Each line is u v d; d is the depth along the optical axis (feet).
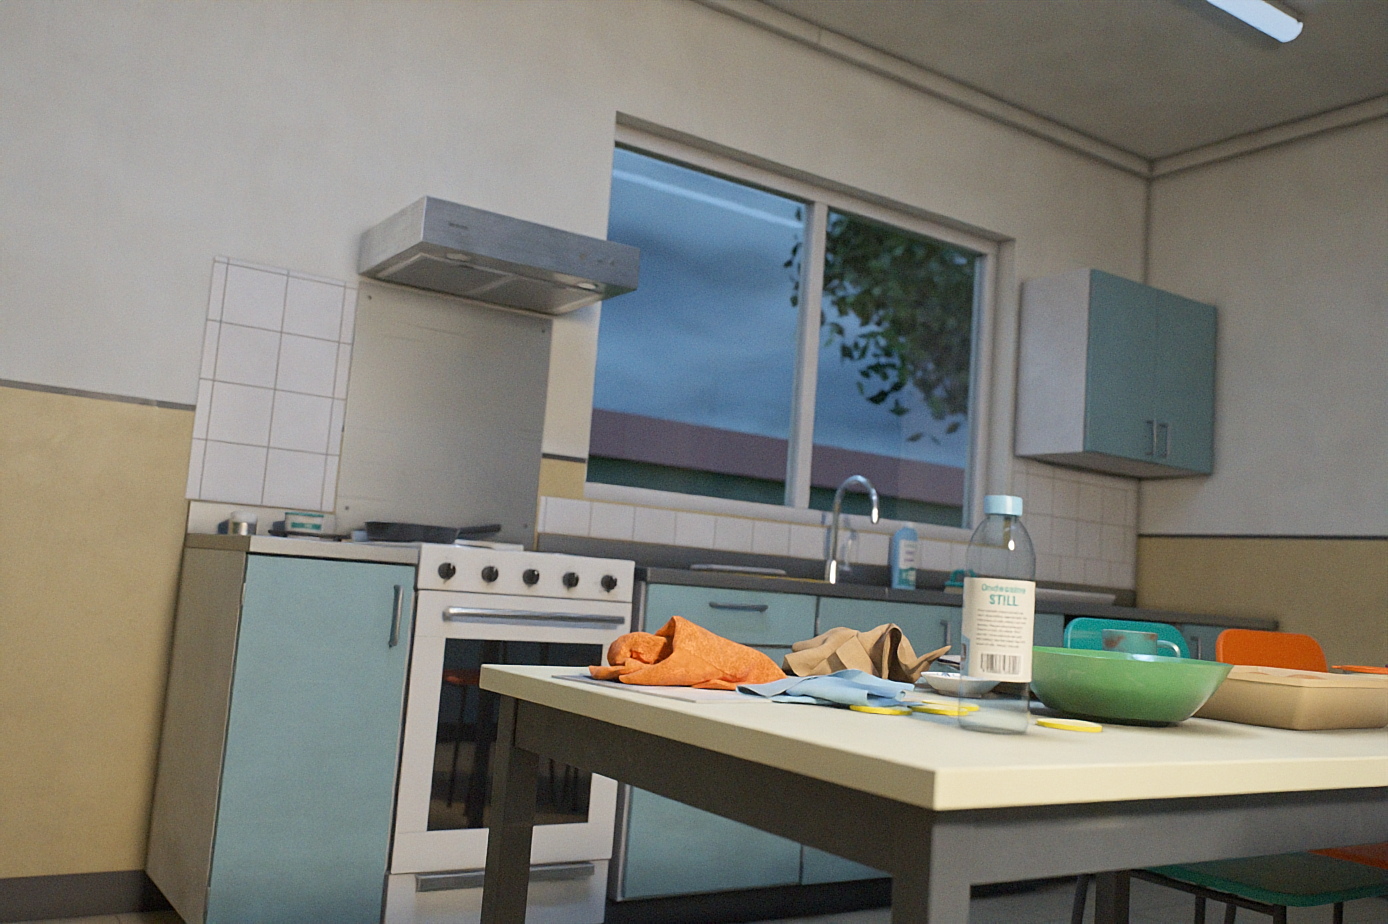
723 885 10.083
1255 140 15.648
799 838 3.210
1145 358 15.040
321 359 10.482
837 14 13.355
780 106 13.476
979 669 3.611
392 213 10.916
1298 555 14.656
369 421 10.687
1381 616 13.767
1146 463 15.049
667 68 12.658
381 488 10.717
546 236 10.065
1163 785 3.175
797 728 3.333
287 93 10.446
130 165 9.721
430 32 11.206
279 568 8.213
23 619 9.146
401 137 10.999
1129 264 16.796
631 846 9.617
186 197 9.945
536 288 10.643
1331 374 14.595
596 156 12.127
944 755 2.977
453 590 8.976
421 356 10.984
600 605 9.629
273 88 10.382
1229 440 15.602
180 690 9.236
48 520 9.271
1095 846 3.133
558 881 9.343
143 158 9.777
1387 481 13.898
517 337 11.525
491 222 9.794
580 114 12.049
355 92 10.781
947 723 3.794
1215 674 4.127
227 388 10.037
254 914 8.015
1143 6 12.675
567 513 11.732
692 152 13.138
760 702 4.034
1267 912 6.262
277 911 8.097
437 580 8.907
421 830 8.727
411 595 8.717
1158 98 14.880
